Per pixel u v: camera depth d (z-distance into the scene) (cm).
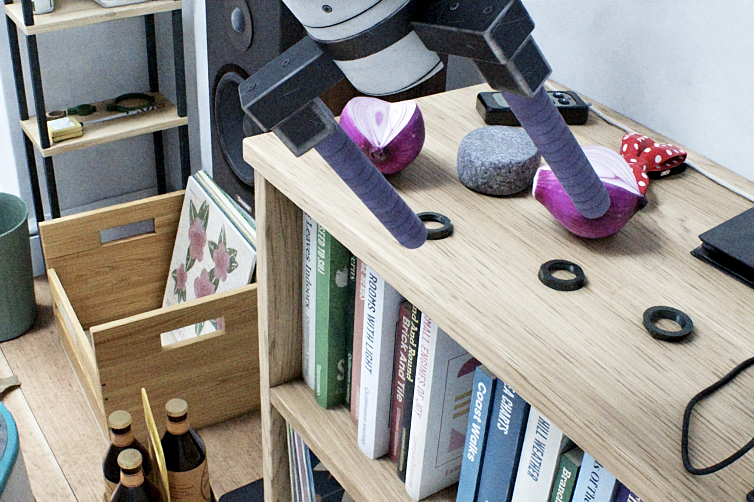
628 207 65.0
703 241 65.9
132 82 192.0
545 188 66.6
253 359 159.1
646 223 70.7
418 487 80.5
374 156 71.6
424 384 74.5
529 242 67.6
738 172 79.9
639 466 48.5
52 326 183.9
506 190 72.8
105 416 148.9
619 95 89.6
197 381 155.1
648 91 86.3
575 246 67.4
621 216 64.9
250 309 153.3
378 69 39.2
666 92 84.5
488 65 36.9
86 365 153.8
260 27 90.9
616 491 59.1
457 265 64.5
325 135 43.5
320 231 81.3
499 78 37.3
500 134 76.0
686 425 50.4
